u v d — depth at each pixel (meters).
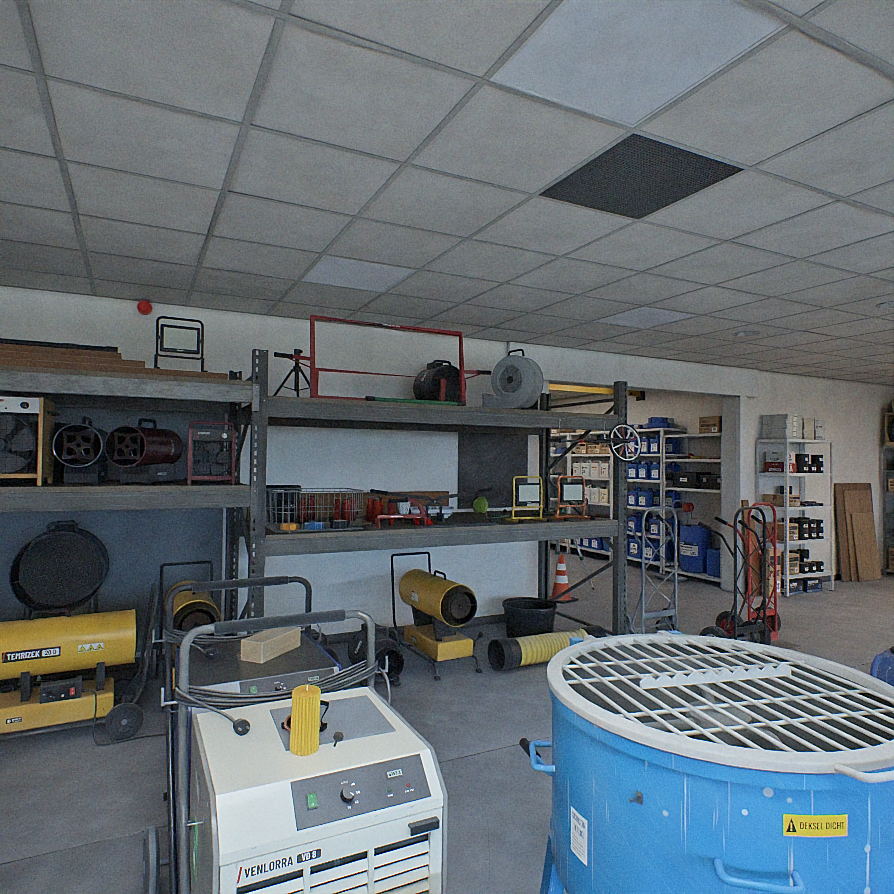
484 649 5.099
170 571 4.655
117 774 3.030
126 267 3.781
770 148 2.267
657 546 8.773
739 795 1.071
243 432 4.205
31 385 3.202
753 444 7.608
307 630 2.505
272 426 5.017
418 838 1.394
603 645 1.719
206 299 4.532
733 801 1.074
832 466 7.641
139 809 2.731
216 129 2.180
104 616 3.529
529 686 4.274
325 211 2.887
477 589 5.843
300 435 5.117
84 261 3.669
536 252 3.421
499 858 2.423
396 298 4.439
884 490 8.667
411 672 4.528
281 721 1.598
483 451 5.885
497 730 3.572
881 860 1.073
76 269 3.837
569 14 1.600
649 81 1.878
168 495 3.483
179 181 2.595
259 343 4.981
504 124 2.121
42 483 3.279
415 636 4.759
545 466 5.968
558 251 3.406
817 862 1.050
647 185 2.588
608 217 2.924
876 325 5.132
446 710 3.849
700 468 8.606
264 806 1.267
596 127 2.137
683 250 3.366
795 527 7.383
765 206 2.776
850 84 1.880
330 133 2.201
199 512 4.752
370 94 1.960
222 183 2.609
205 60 1.800
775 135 2.175
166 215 2.959
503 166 2.423
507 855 2.442
